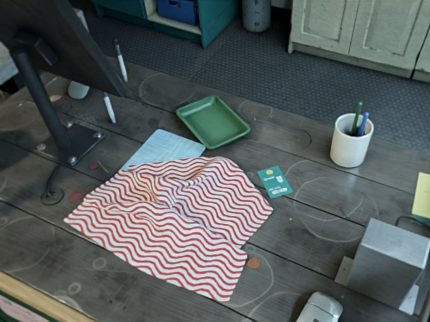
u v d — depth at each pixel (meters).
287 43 3.011
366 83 2.696
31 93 0.918
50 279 0.829
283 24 3.174
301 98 2.615
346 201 0.939
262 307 0.783
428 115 2.487
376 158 1.022
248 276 0.824
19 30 0.876
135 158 1.032
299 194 0.954
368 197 0.945
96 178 0.997
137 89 1.212
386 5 2.411
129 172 0.972
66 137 1.031
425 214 0.912
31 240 0.888
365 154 0.999
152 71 1.267
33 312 1.033
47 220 0.920
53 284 0.822
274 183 0.974
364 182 0.973
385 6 2.417
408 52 2.535
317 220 0.907
